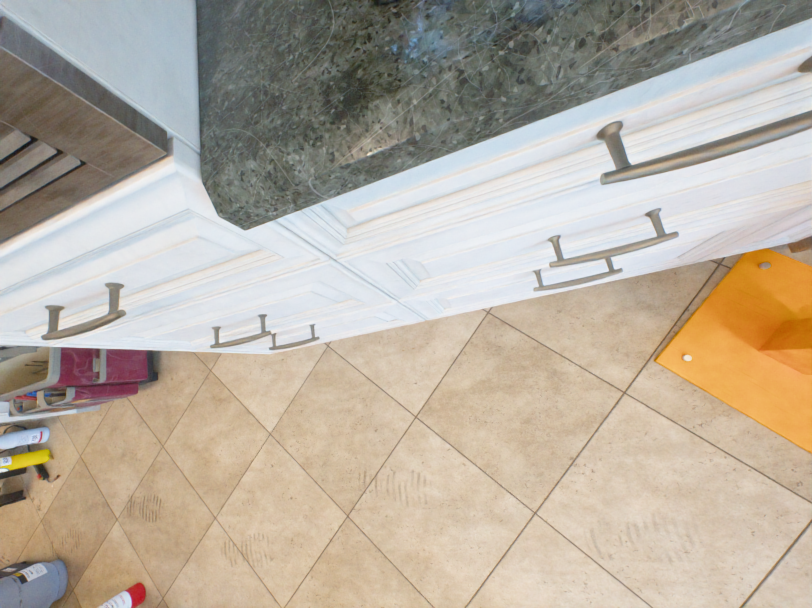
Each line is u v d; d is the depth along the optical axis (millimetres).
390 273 486
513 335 975
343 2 195
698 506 769
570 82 157
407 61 171
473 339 1014
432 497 983
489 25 157
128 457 1474
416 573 965
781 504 721
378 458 1062
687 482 783
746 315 782
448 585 930
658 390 830
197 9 249
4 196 209
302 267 401
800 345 665
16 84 144
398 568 985
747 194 403
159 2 214
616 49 146
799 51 198
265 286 463
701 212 451
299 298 539
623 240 518
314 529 1102
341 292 546
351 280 497
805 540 700
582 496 852
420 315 868
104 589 1398
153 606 1290
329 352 1190
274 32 212
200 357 1414
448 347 1038
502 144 246
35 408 1203
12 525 1699
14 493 1659
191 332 654
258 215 228
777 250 791
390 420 1068
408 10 176
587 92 165
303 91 195
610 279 811
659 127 256
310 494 1127
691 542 763
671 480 794
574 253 544
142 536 1369
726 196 399
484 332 1006
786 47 197
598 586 811
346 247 376
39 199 217
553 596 840
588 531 836
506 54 154
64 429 1673
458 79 162
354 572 1031
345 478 1091
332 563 1061
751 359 766
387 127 178
